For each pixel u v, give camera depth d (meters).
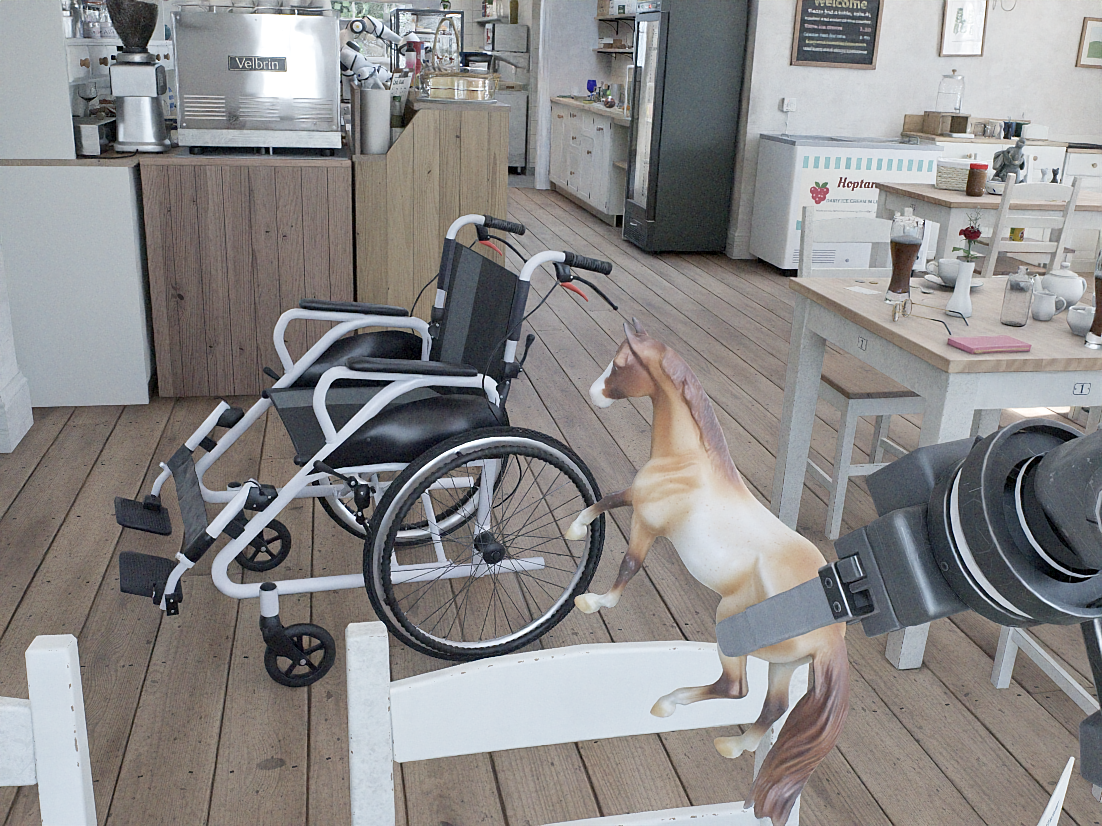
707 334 5.210
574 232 8.008
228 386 4.003
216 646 2.351
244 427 2.515
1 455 3.354
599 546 2.360
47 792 0.727
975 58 7.094
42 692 0.713
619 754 2.047
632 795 1.933
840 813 1.906
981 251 5.575
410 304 4.039
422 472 2.128
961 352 2.154
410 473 2.117
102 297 3.721
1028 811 1.924
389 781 0.771
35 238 3.608
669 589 2.697
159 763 1.958
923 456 0.380
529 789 1.938
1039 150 6.930
